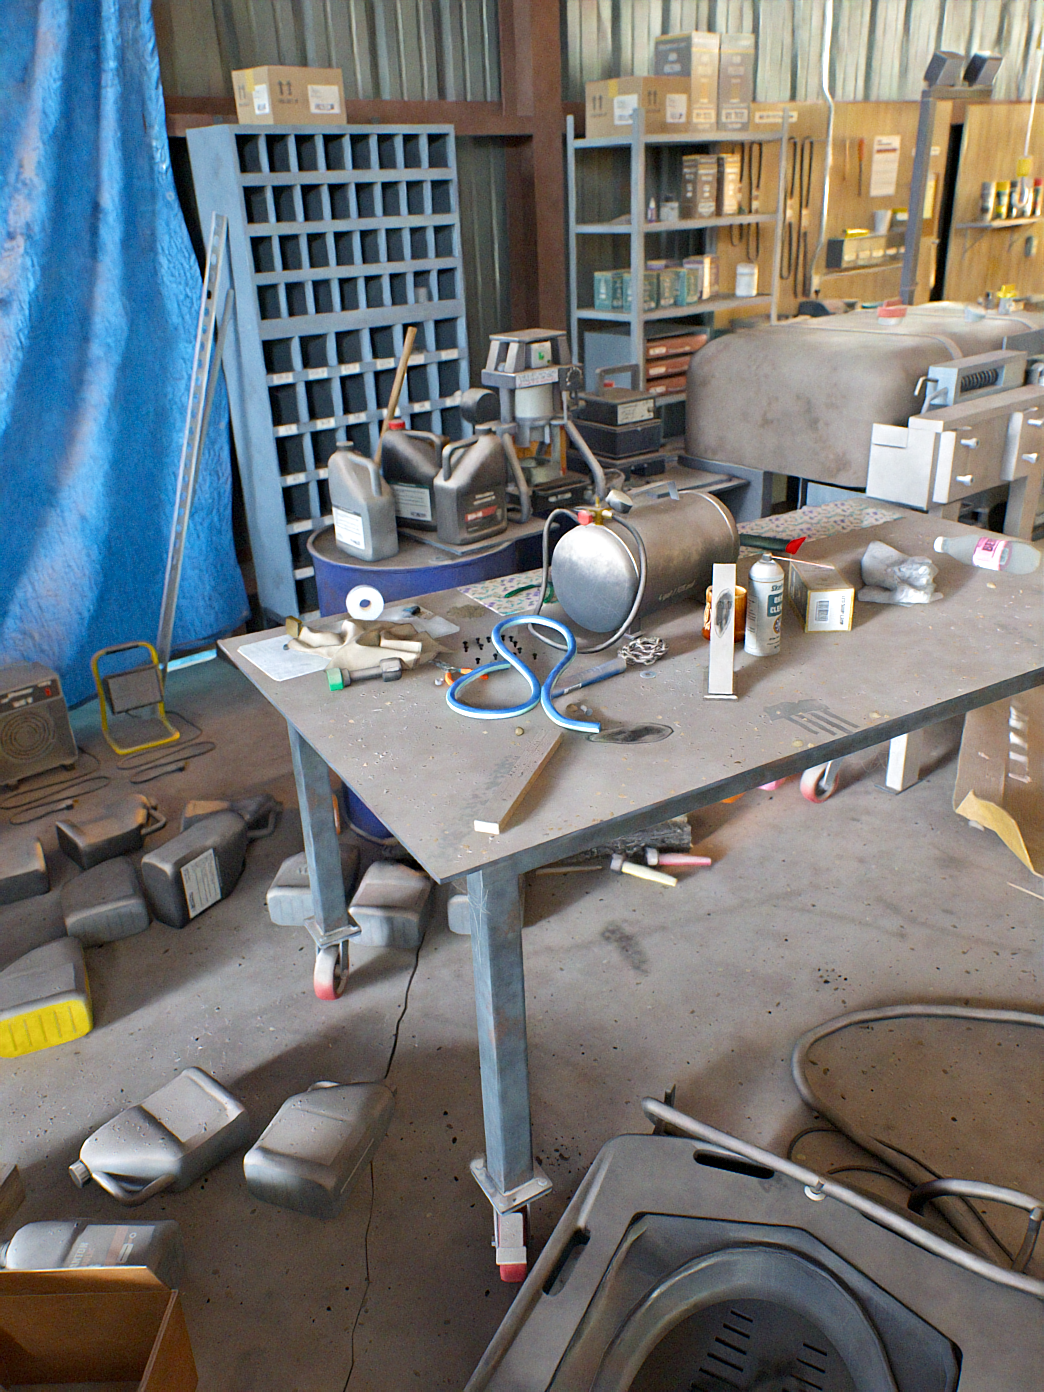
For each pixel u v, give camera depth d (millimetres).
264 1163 2029
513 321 4970
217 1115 2144
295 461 4097
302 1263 1960
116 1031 2521
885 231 5944
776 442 3294
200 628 4208
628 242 5260
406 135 3971
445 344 4353
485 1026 1739
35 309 3441
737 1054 2373
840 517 2915
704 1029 2445
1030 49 6751
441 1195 2075
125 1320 1723
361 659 2111
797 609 2270
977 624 2206
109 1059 2441
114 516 3821
